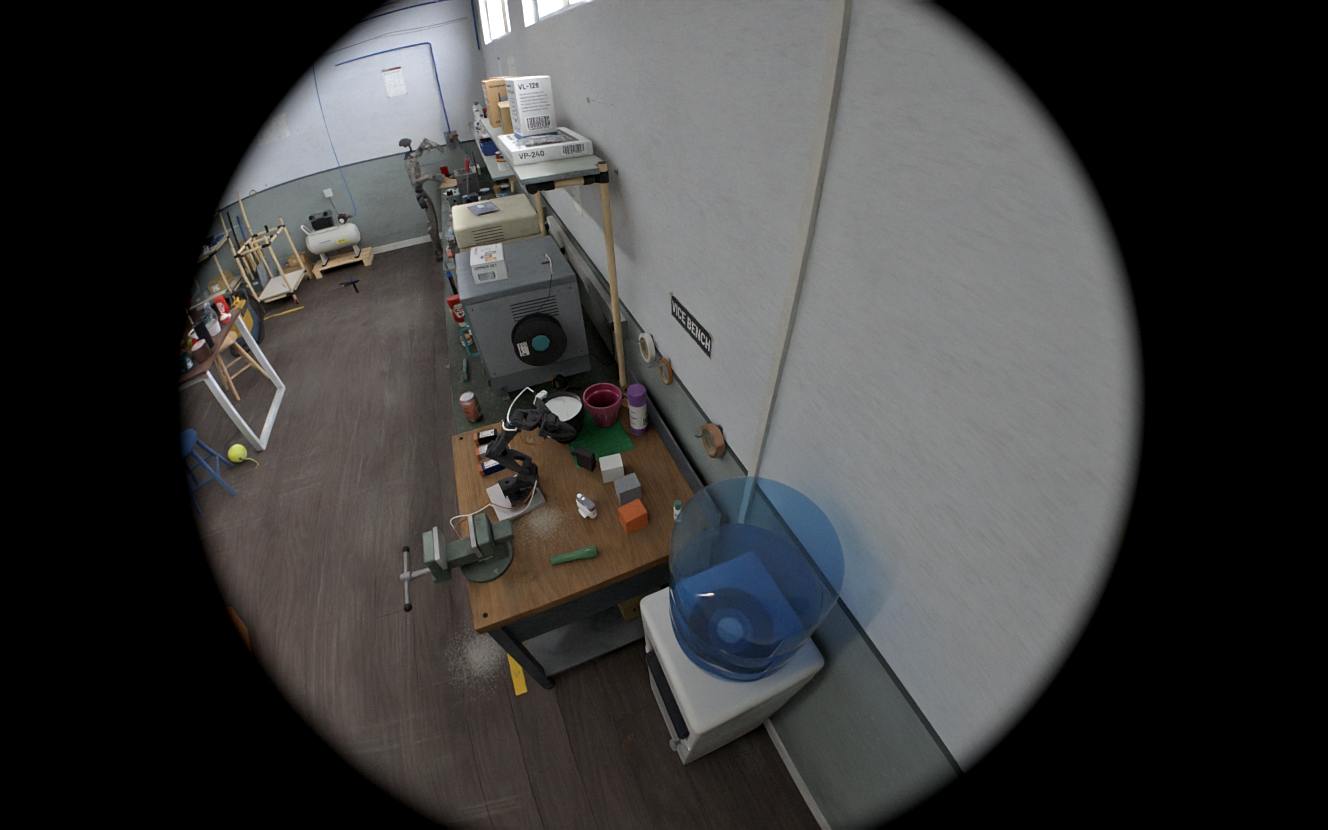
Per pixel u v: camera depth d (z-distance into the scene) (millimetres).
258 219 4084
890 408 562
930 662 600
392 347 3395
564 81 1545
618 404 1502
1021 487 409
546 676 1502
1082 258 297
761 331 807
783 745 1376
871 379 580
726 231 818
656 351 1448
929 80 368
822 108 495
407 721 1473
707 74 708
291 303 4094
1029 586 418
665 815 1274
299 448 2560
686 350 1191
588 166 1214
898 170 442
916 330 488
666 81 846
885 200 472
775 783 1339
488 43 3438
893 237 478
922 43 355
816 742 1097
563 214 2291
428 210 4257
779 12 508
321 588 1871
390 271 4524
